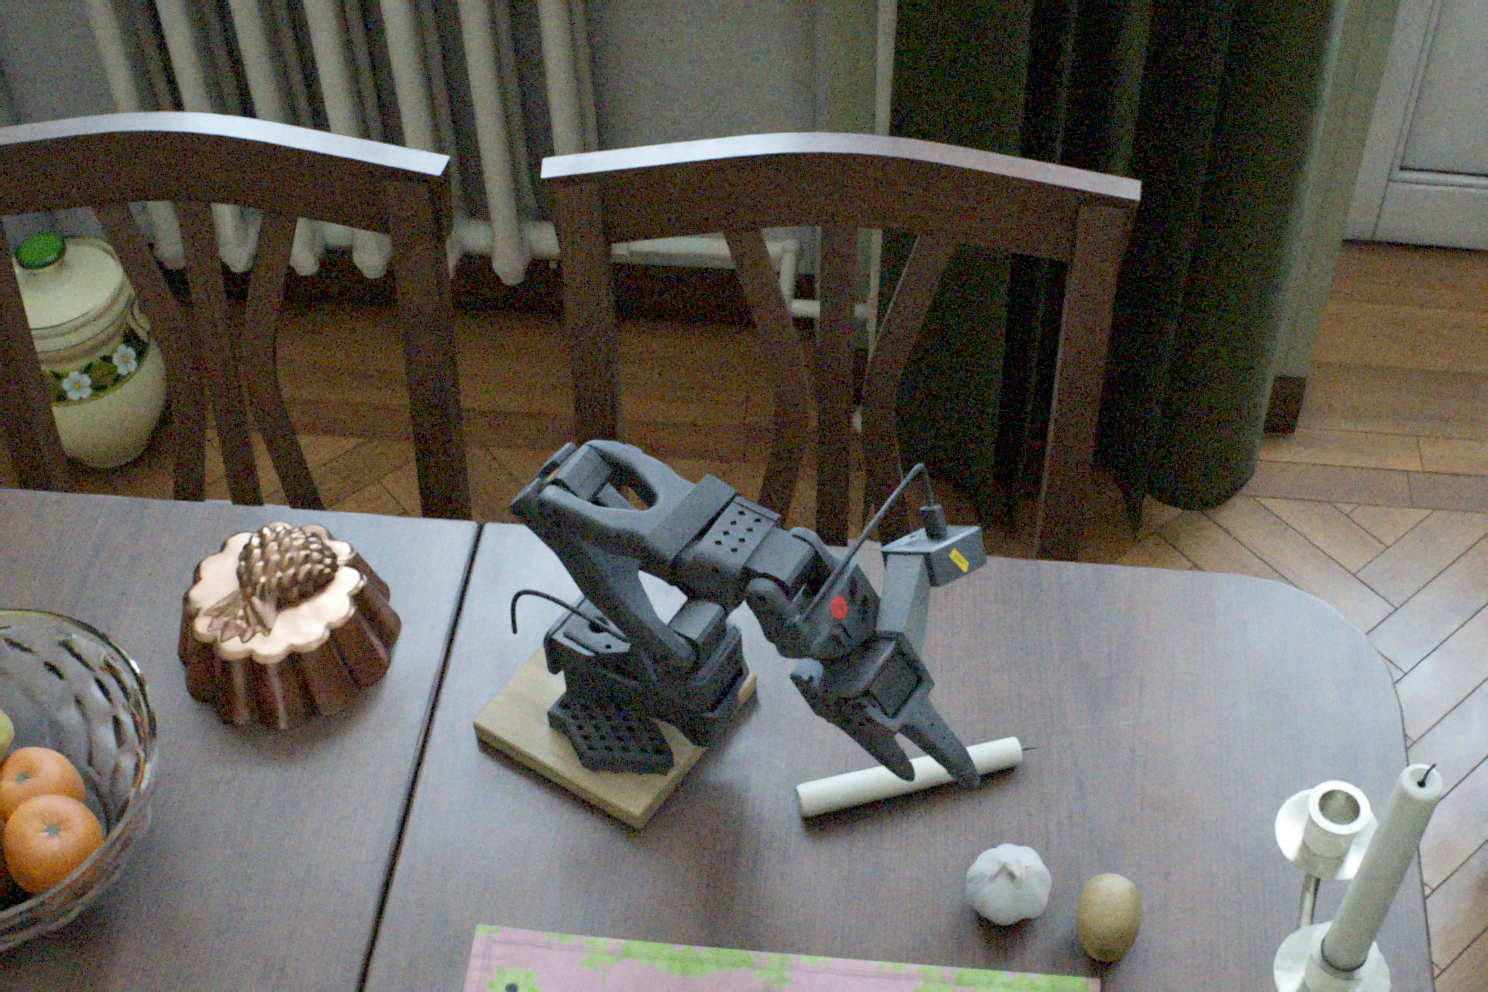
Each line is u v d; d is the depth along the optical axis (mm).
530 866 1172
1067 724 1234
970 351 2177
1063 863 1165
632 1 2231
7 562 1347
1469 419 2451
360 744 1235
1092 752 1219
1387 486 2375
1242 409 2186
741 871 1167
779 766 1218
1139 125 2004
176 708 1257
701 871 1167
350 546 1280
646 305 2588
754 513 1039
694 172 1325
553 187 1332
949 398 2253
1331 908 1137
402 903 1155
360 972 1124
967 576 1320
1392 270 2651
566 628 1184
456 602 1315
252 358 1481
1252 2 1784
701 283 2551
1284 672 1258
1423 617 2232
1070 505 1463
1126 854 1167
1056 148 1854
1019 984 1109
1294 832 986
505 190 2306
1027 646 1278
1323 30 1765
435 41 2255
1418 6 2373
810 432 2457
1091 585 1312
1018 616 1295
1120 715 1238
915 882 1158
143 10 2257
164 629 1302
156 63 2315
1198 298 2075
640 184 1332
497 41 2229
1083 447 1428
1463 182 2582
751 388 2514
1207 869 1158
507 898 1157
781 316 1410
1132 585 1311
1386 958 1112
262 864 1175
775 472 1498
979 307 2119
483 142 2251
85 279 2259
